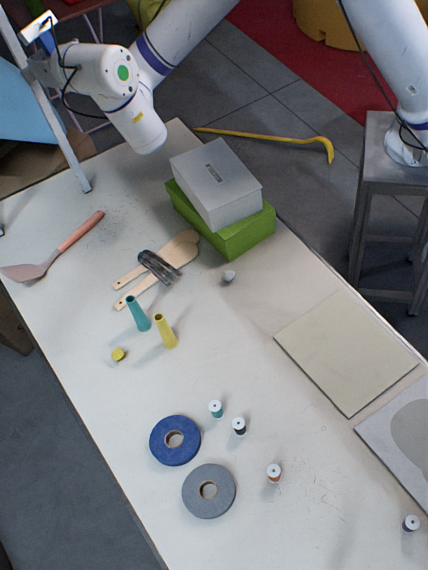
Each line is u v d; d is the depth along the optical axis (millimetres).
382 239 2223
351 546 1046
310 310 1318
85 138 1943
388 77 1155
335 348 1261
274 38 3218
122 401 1221
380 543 1047
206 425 1184
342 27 3021
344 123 2808
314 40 3193
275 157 2696
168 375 1250
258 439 1164
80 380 1251
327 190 2567
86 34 3311
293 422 1181
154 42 1134
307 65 3071
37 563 1757
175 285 1382
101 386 1242
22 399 2061
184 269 1407
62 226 1499
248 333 1301
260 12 3367
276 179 2617
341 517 1075
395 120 1519
